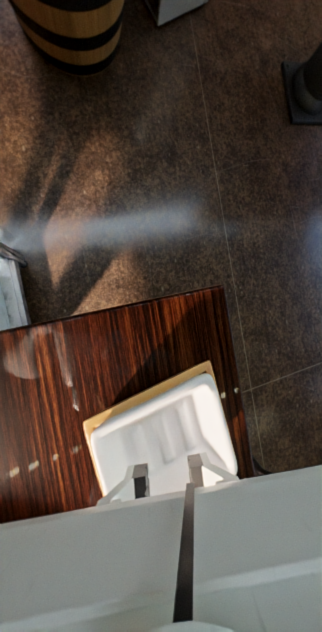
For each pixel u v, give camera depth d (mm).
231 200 1285
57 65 1032
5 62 1000
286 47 1453
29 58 1028
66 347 187
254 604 51
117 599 54
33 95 1025
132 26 1171
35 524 83
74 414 187
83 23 874
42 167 1021
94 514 84
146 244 1136
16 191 987
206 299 225
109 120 1115
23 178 997
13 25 1016
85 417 189
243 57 1356
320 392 1395
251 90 1360
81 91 1084
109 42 1011
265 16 1417
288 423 1319
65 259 1029
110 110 1119
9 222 974
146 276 1129
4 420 173
